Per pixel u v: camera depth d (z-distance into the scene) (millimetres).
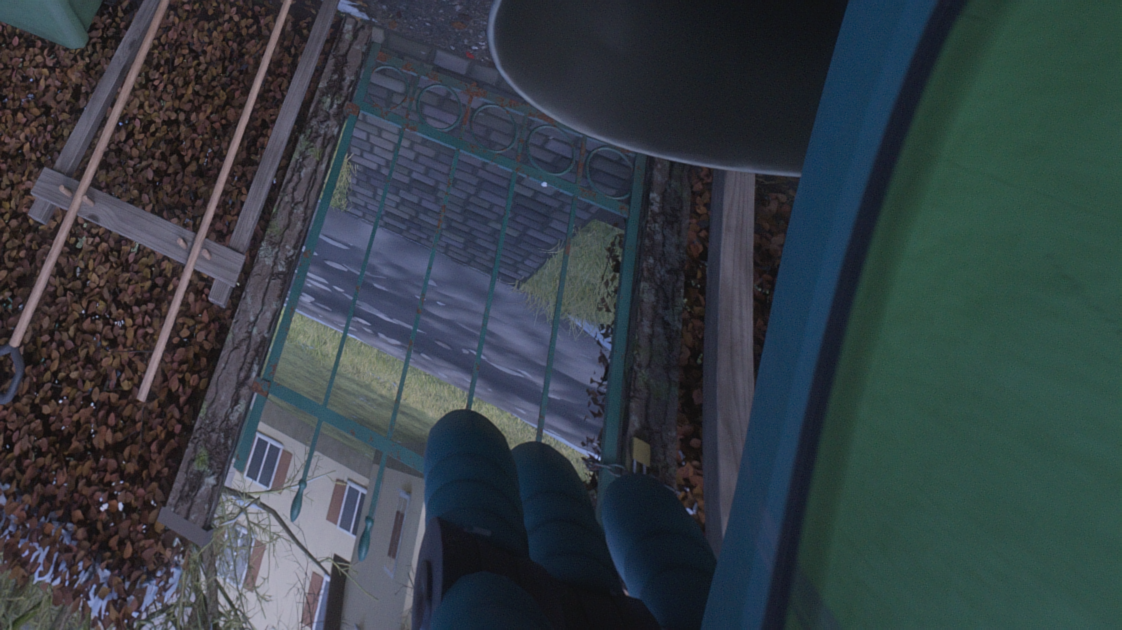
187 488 1897
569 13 424
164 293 2241
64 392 2100
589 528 97
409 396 10703
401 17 2434
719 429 1744
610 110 410
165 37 2605
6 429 2210
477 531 77
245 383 2009
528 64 404
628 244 2176
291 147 2449
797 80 378
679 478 1955
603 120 408
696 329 2122
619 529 109
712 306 1902
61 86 2651
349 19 2573
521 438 9335
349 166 3785
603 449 1934
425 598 74
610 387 1994
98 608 1925
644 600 103
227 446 1938
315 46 2290
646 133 401
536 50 408
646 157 2366
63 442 2206
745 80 393
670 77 411
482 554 75
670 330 2046
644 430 1933
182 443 2013
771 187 2347
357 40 2529
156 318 2184
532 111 2399
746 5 413
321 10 2357
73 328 2153
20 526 1943
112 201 2043
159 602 2139
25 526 1913
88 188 2065
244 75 2622
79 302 2268
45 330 2186
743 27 408
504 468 85
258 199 2050
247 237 2000
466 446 86
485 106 2418
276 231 2208
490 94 2434
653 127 402
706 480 1749
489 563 74
